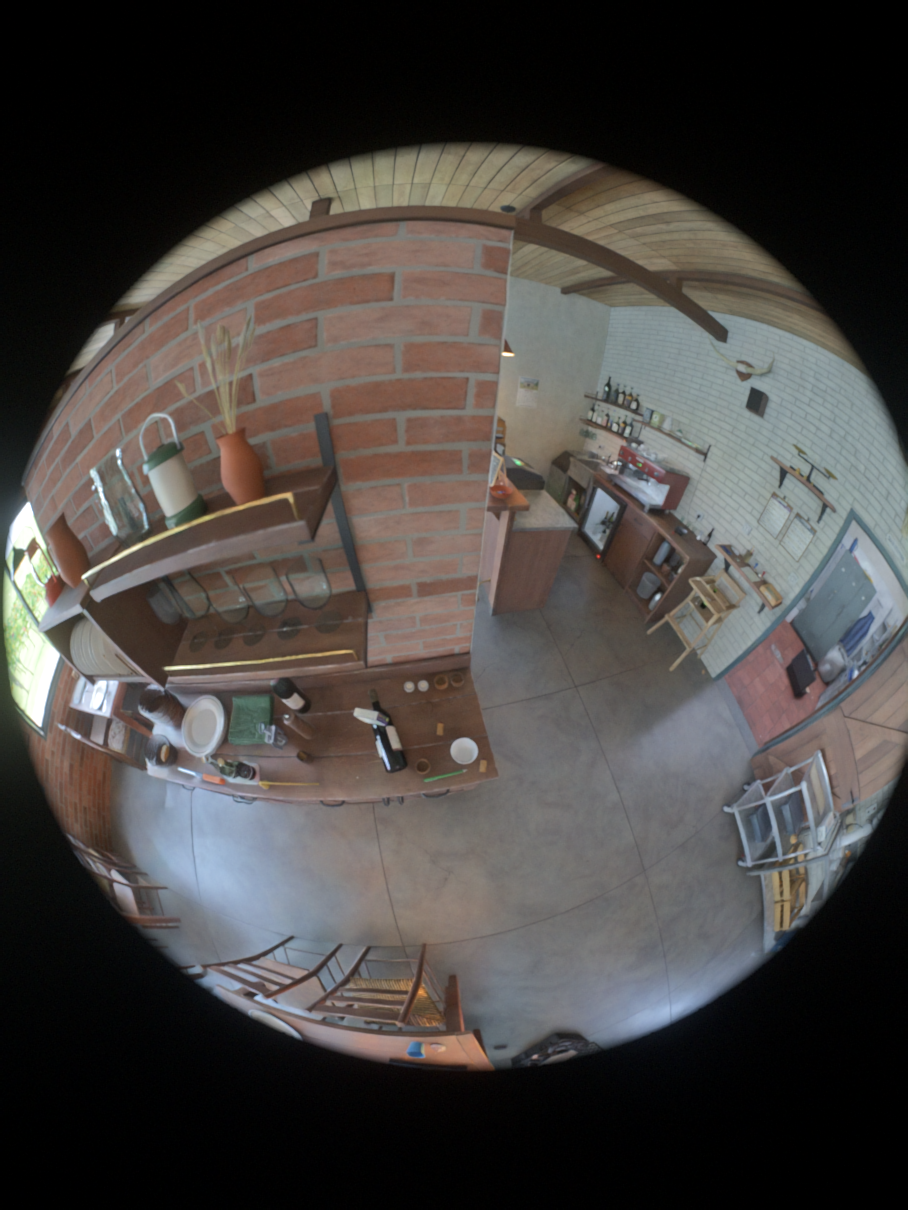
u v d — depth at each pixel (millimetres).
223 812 1058
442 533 614
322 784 709
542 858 1163
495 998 414
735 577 1699
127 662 359
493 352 338
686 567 1862
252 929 496
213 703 779
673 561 2273
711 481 1739
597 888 978
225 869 764
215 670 471
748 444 1220
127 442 187
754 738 1517
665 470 1831
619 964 486
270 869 898
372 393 356
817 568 867
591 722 1782
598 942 678
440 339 310
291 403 324
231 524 291
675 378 1644
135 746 1048
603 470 2628
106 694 697
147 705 610
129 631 326
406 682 981
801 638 2337
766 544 1325
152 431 215
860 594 1047
